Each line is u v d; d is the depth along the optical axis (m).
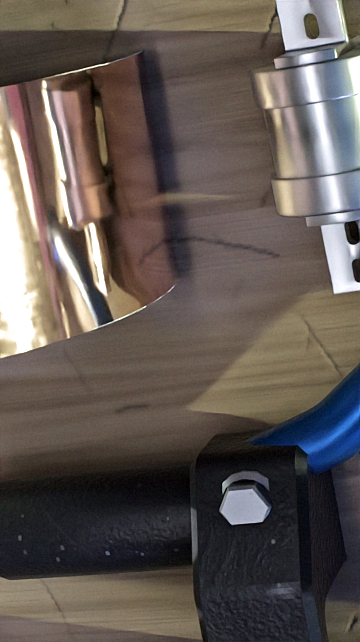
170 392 0.379
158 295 0.352
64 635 0.403
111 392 0.383
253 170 0.360
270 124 0.333
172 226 0.369
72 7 0.363
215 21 0.354
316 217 0.330
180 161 0.364
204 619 0.352
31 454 0.393
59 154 0.324
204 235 0.367
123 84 0.343
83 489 0.372
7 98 0.315
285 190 0.332
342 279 0.343
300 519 0.348
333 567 0.362
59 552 0.371
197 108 0.360
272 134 0.333
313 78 0.321
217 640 0.352
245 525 0.351
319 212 0.328
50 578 0.400
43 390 0.388
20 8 0.367
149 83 0.362
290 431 0.356
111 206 0.337
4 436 0.394
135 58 0.352
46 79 0.321
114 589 0.396
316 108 0.324
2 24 0.369
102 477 0.374
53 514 0.371
